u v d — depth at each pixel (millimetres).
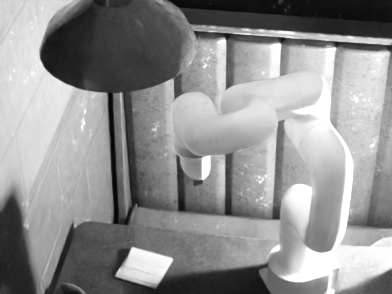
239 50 2344
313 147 1677
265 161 2519
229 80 2404
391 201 2545
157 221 2576
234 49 2347
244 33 2349
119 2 1369
